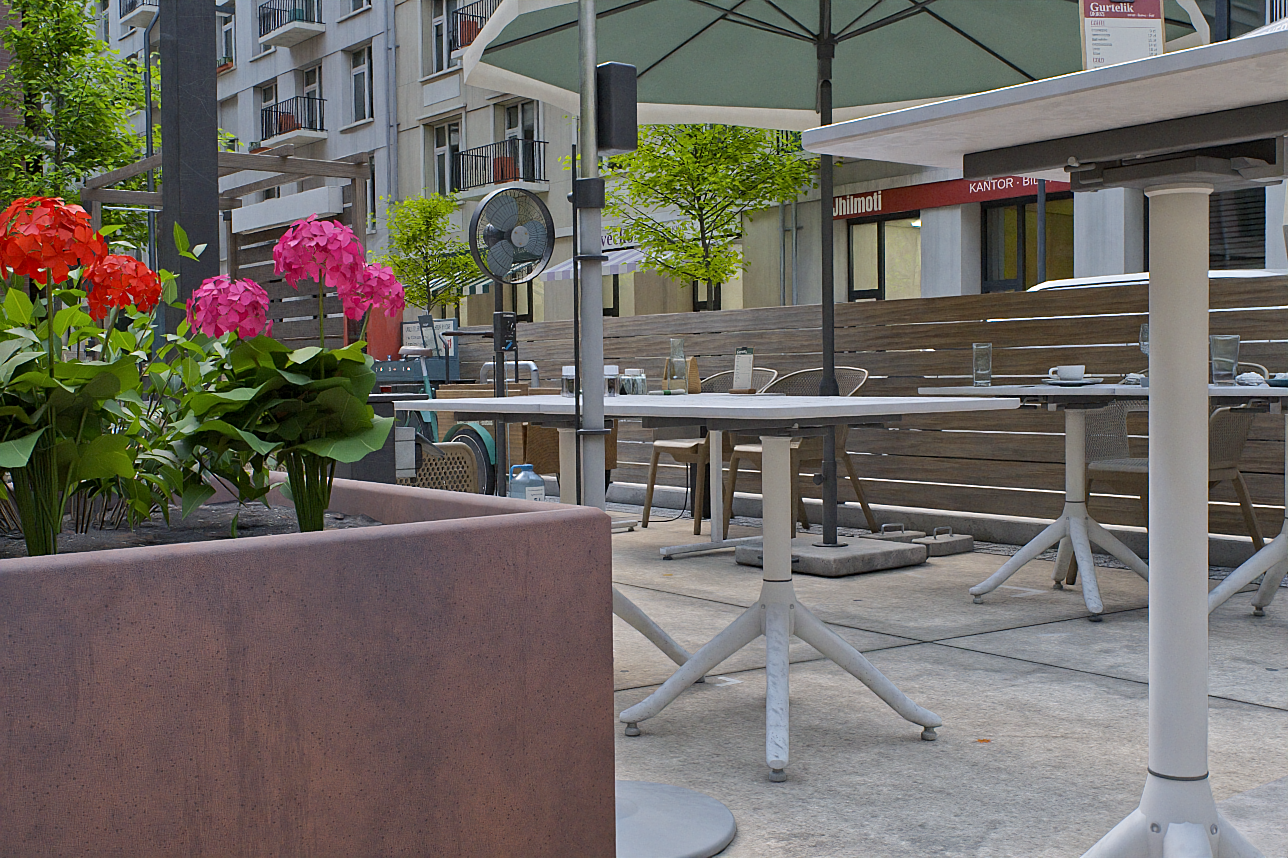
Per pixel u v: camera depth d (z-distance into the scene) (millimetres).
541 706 1254
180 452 1288
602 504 2403
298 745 1106
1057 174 1814
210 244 2318
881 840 2370
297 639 1104
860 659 3006
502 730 1228
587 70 2372
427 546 1177
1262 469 5366
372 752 1148
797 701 3373
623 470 8504
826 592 5018
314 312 11171
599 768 1297
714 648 3036
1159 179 1472
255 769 1084
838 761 2852
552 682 1261
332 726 1125
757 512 7566
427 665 1179
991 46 6267
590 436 2393
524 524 1239
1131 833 1551
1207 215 1518
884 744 2976
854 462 7018
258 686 1084
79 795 1000
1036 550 4694
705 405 2700
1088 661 3782
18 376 1119
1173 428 1519
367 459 2488
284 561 1096
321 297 1326
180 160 2280
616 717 3241
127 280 1192
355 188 10448
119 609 1015
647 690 3512
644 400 3255
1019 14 5802
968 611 4585
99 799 1009
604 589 1296
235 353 1316
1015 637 4133
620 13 5794
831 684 3550
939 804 2561
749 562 5689
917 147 1577
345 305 1367
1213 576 5238
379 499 1595
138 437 1269
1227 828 1538
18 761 973
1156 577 1541
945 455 6565
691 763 2852
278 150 10119
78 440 1177
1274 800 2292
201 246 1502
